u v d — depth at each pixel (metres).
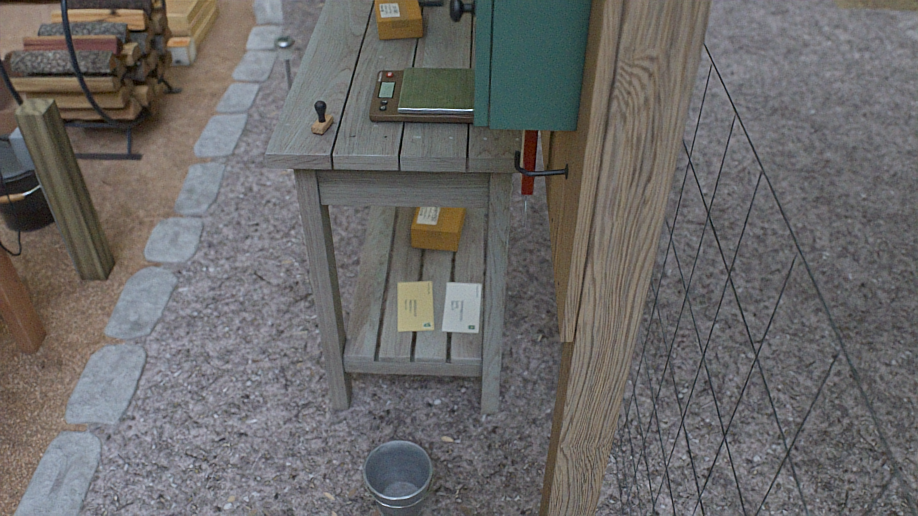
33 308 2.281
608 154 0.897
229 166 3.049
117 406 2.146
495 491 1.965
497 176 1.612
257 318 2.423
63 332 2.371
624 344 1.109
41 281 2.544
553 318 2.427
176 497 1.945
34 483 1.956
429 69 1.743
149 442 2.070
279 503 1.936
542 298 2.494
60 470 1.988
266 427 2.111
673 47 0.806
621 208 0.949
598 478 1.337
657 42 0.803
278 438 2.084
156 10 3.249
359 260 2.630
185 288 2.524
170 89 3.483
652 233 0.973
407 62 1.837
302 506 1.930
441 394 2.200
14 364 2.271
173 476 1.991
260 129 3.253
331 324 1.924
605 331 1.093
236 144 3.155
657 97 0.846
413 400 2.184
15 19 4.113
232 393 2.199
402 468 1.951
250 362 2.287
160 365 2.275
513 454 2.049
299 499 1.945
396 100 1.662
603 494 1.958
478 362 2.018
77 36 2.839
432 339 2.061
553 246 1.236
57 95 2.888
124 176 2.997
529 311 2.450
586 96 0.899
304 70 1.806
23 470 1.995
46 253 2.652
